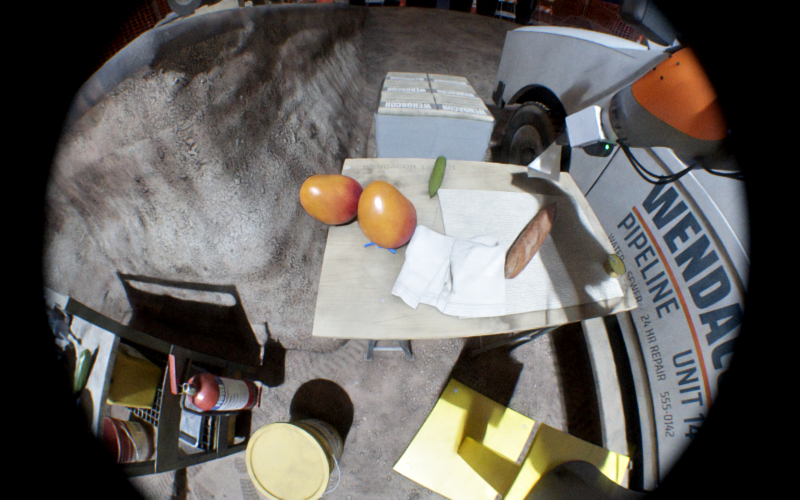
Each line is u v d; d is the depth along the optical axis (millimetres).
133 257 874
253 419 845
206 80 523
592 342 709
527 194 590
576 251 482
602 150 288
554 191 613
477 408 912
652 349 456
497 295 411
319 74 1553
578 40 649
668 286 431
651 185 493
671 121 138
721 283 238
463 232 507
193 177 630
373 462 781
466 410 910
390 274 451
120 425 475
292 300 991
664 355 401
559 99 923
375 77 2882
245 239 825
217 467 655
